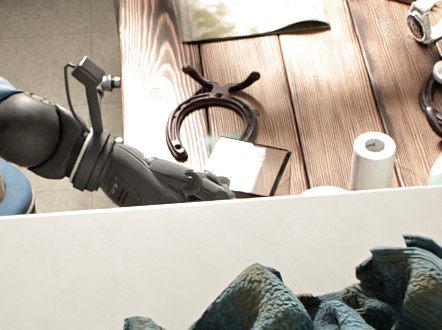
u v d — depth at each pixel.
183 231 0.624
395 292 0.546
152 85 1.318
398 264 0.535
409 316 0.520
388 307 0.544
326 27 1.390
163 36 1.386
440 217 0.626
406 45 1.361
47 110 1.022
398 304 0.546
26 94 1.027
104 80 1.487
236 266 0.604
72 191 2.482
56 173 1.036
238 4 1.420
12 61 2.824
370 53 1.351
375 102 1.293
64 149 1.032
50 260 0.611
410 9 1.336
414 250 0.535
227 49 1.364
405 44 1.362
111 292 0.593
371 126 1.255
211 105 1.289
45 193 2.480
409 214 0.628
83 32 2.904
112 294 0.592
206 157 1.226
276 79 1.320
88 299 0.590
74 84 2.752
